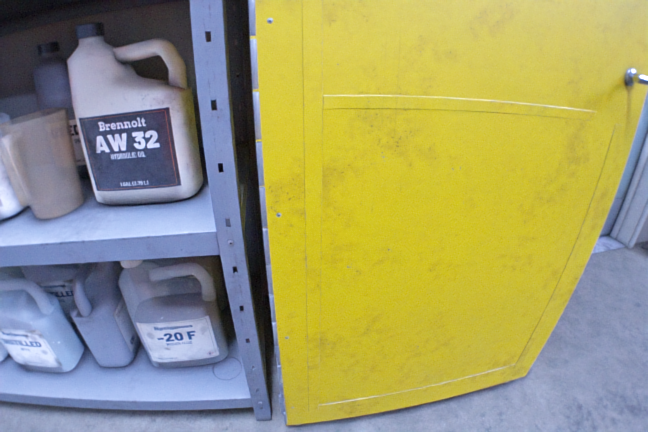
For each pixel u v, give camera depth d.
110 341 0.631
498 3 0.298
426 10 0.298
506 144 0.384
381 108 0.343
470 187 0.407
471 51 0.323
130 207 0.504
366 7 0.292
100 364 0.663
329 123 0.346
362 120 0.349
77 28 0.391
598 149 0.406
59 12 0.576
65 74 0.543
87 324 0.598
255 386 0.611
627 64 0.343
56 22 0.586
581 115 0.373
